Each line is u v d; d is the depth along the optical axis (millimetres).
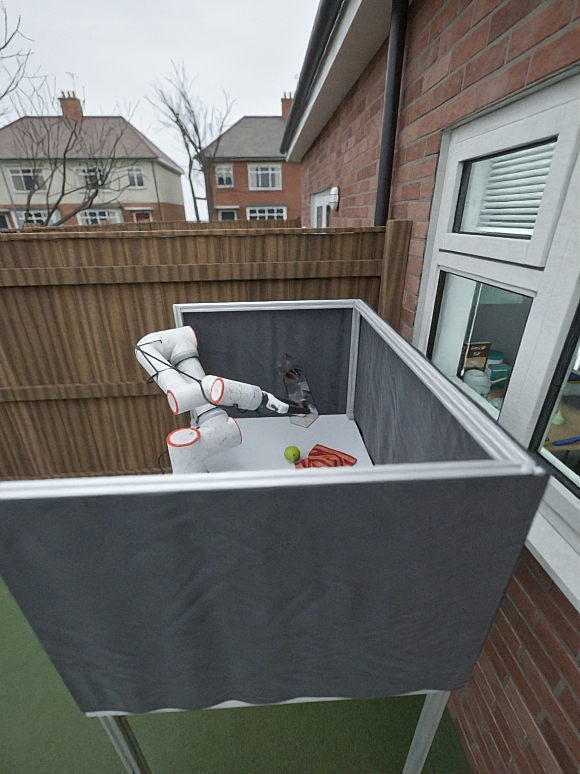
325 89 2454
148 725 1396
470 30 1074
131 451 2117
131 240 1604
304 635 632
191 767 1287
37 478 2103
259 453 1488
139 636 604
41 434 2014
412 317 1591
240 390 1044
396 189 1709
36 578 531
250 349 1595
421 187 1445
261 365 1638
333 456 1412
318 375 1680
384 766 1282
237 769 1281
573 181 788
